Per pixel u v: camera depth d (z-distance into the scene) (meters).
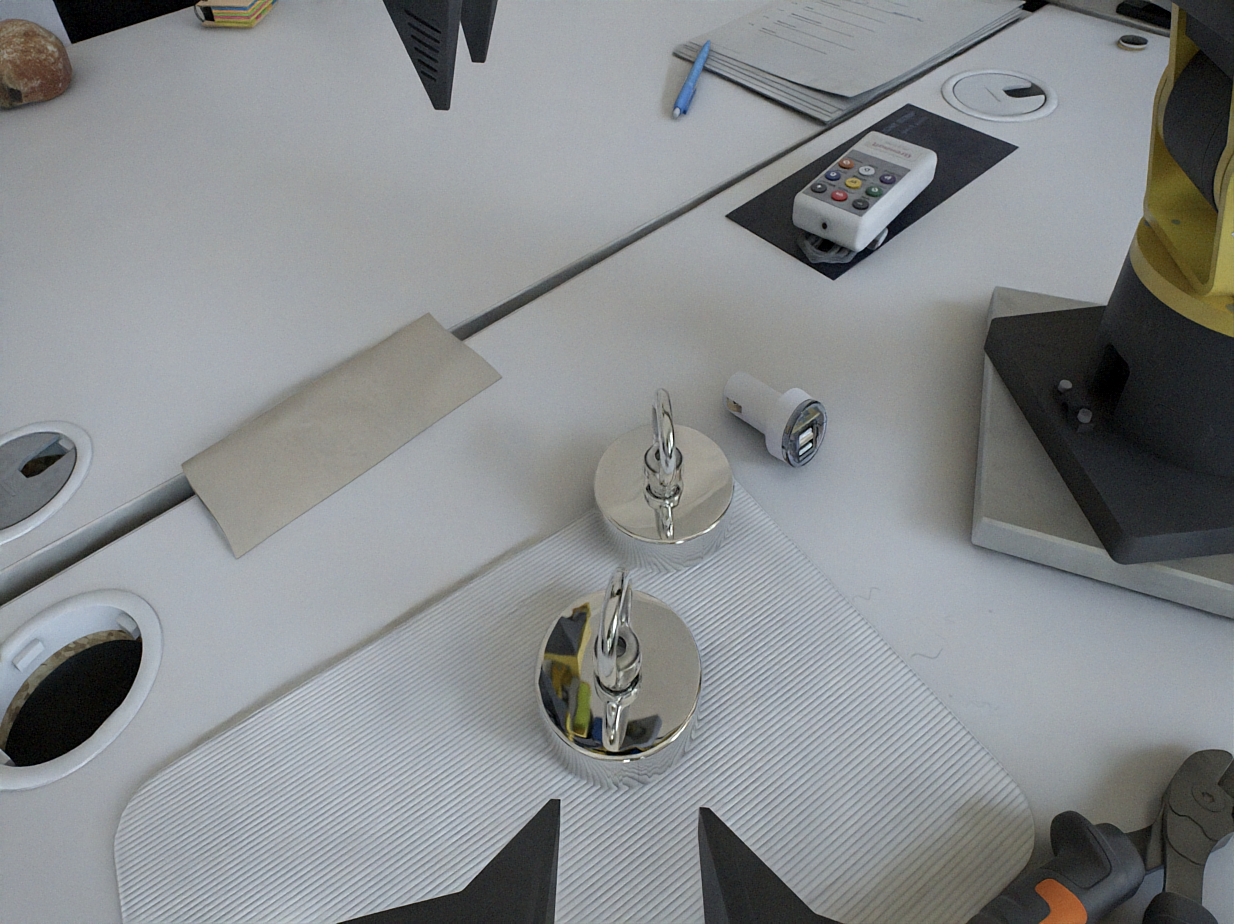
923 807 0.317
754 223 0.603
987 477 0.402
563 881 0.310
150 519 0.491
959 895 0.295
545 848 0.169
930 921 0.291
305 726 0.361
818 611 0.378
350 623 0.399
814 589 0.386
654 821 0.322
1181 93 0.338
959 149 0.649
